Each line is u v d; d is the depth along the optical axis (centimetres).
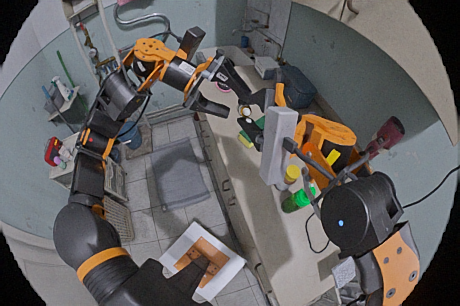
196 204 133.2
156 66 23.5
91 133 26.2
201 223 124.7
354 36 37.9
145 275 14.9
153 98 150.8
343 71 52.1
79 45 68.3
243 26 114.0
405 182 31.8
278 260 39.1
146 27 90.0
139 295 10.0
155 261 21.5
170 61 23.2
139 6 72.9
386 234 6.9
